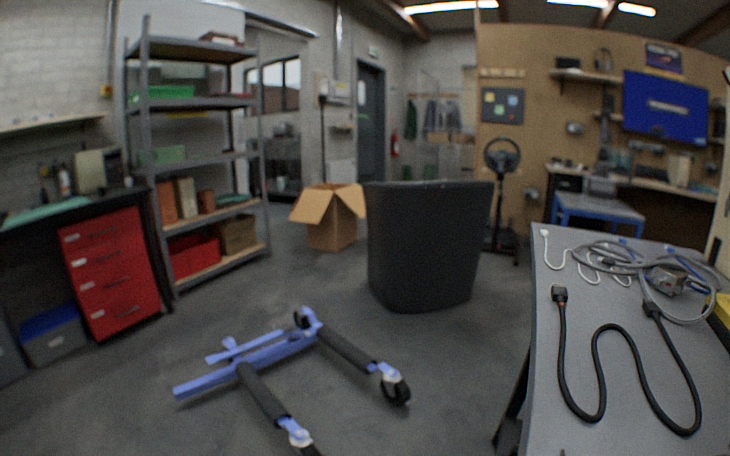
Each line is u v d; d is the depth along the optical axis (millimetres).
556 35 2009
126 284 1198
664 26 2157
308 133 3287
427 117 5282
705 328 200
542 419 163
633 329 236
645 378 164
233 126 2277
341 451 792
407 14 3785
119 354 1083
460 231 1381
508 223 2580
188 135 1924
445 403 975
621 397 161
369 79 4556
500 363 1153
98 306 1058
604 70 1892
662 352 191
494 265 2123
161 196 1510
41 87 927
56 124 994
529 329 1361
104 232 1045
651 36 2607
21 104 841
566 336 247
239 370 982
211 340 1295
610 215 1392
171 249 1848
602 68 1851
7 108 765
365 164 4889
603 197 1525
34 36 764
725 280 284
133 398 863
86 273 999
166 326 1357
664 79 1541
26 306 1011
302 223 3185
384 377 963
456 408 947
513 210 2725
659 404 140
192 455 699
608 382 180
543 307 301
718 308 188
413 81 5214
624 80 1763
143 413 809
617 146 2040
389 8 3380
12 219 744
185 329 1354
